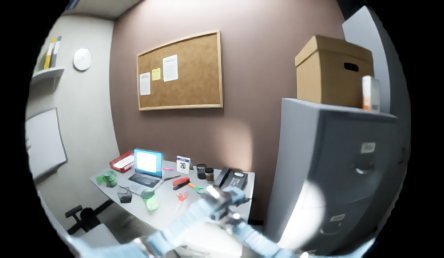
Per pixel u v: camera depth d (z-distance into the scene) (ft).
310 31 2.136
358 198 0.859
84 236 1.208
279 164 2.706
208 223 1.891
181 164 3.546
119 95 4.345
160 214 2.012
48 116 1.706
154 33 3.295
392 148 0.560
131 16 3.383
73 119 2.921
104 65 4.024
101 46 3.567
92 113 3.812
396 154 0.759
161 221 1.848
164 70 3.431
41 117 1.336
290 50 2.452
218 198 1.125
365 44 1.104
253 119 3.111
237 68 2.930
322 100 1.218
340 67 1.027
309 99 1.632
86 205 2.930
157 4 2.995
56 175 1.861
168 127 3.886
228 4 2.517
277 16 2.286
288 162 1.892
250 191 2.678
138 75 3.766
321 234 1.119
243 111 3.136
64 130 2.508
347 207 0.932
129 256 0.451
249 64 2.827
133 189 2.552
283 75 2.660
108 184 2.513
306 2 1.870
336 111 0.843
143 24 3.324
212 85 3.155
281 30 2.374
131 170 3.463
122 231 3.057
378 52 0.774
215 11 2.665
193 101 3.397
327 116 0.883
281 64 2.609
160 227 1.710
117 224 3.294
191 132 3.682
